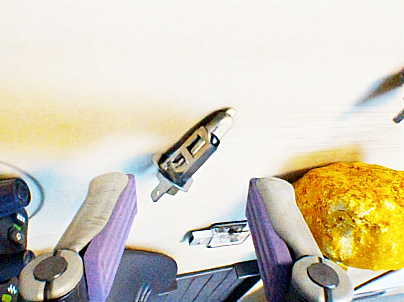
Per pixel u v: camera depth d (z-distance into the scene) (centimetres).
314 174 18.0
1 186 12.1
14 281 12.8
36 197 14.3
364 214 14.6
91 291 7.7
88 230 7.8
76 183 14.2
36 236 16.8
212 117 13.1
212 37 10.2
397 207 14.8
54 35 8.9
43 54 9.2
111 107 11.3
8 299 12.2
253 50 11.0
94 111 11.3
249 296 42.9
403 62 13.7
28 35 8.8
